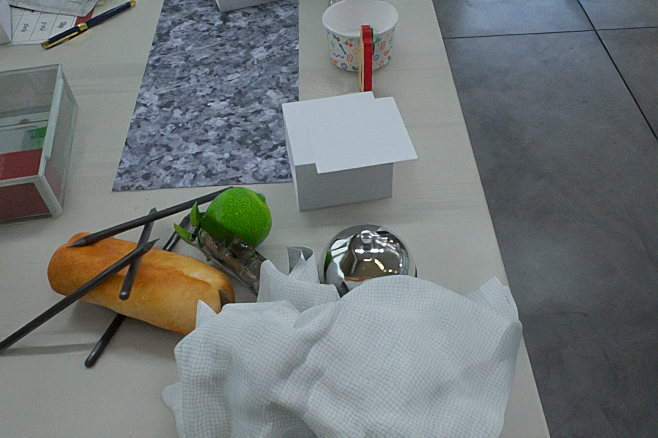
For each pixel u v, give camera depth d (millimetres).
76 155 655
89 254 489
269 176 622
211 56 763
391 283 418
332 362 360
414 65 736
